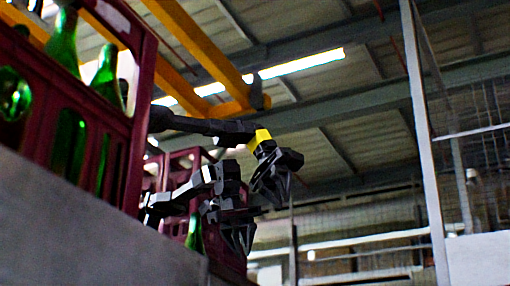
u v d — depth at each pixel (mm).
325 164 11619
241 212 4605
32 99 667
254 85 6325
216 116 6554
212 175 1424
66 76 720
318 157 11356
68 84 730
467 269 2577
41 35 3036
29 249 498
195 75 8512
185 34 5309
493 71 5325
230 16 7573
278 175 1365
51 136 683
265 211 12263
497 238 2576
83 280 549
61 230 536
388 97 5713
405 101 5592
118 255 602
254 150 1460
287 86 9037
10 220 486
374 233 13330
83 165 720
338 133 10514
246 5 7591
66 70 723
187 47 5476
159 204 1598
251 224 1389
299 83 9141
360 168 11753
